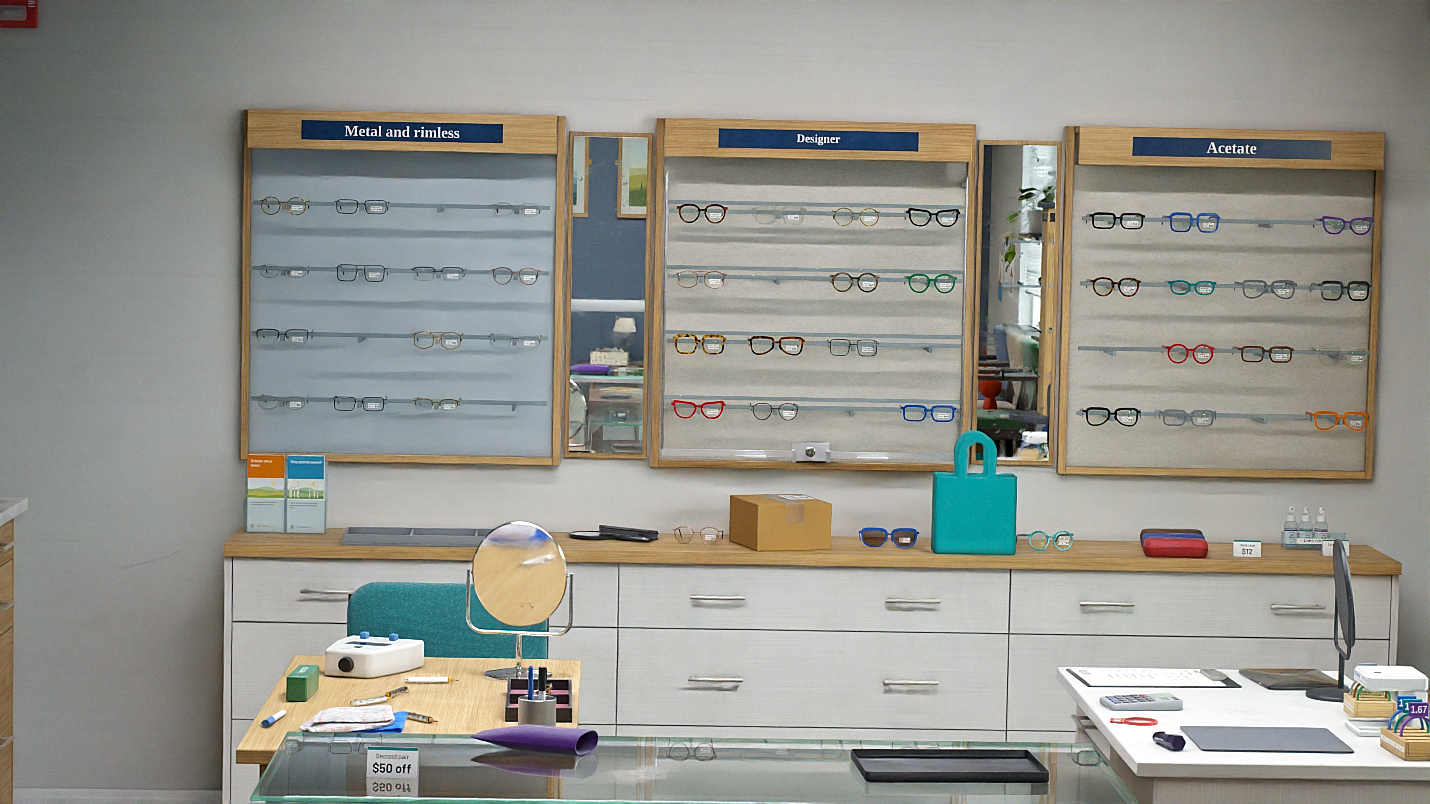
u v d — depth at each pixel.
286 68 8.860
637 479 8.969
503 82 8.879
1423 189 8.970
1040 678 8.655
